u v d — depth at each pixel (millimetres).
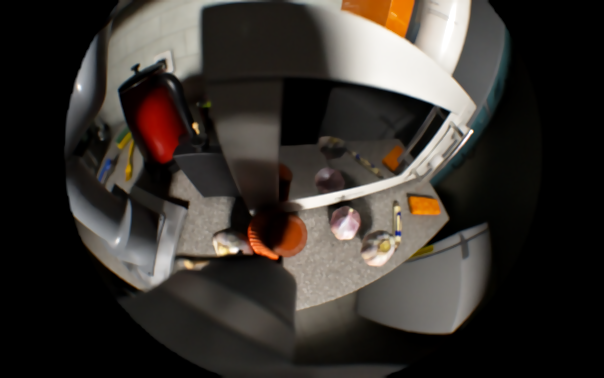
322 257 195
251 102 78
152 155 193
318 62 69
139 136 157
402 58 73
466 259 179
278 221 155
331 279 169
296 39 57
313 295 149
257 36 52
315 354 273
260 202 177
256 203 177
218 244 133
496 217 291
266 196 168
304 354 273
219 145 165
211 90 65
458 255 212
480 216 463
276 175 139
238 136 93
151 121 165
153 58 242
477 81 156
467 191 644
